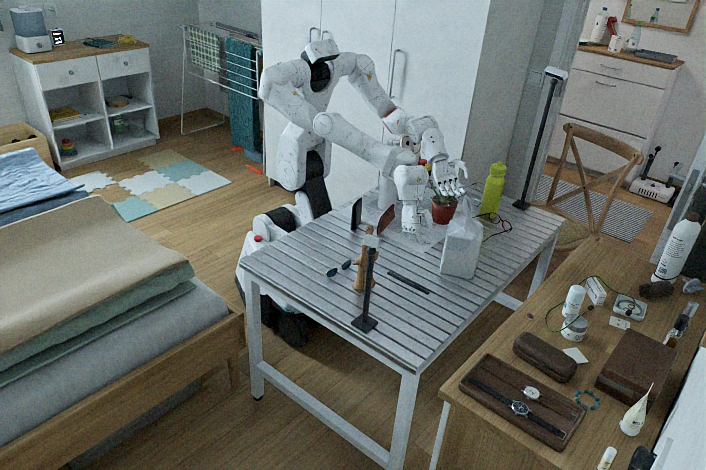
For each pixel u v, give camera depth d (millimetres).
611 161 4164
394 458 1733
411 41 2602
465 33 2401
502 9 2380
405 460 2031
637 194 4117
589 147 4236
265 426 2121
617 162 4138
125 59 3818
